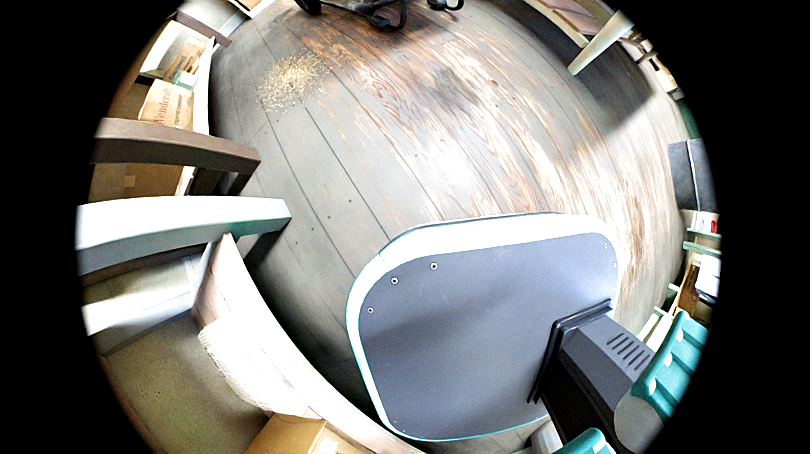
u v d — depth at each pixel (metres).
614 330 0.102
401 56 0.361
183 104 0.220
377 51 0.365
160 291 0.294
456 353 0.192
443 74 0.358
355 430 0.319
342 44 0.369
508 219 0.222
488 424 0.210
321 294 0.505
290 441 0.245
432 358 0.197
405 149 0.411
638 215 0.291
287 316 0.545
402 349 0.201
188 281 0.454
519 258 0.166
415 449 0.327
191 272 0.479
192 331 0.375
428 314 0.189
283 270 0.515
